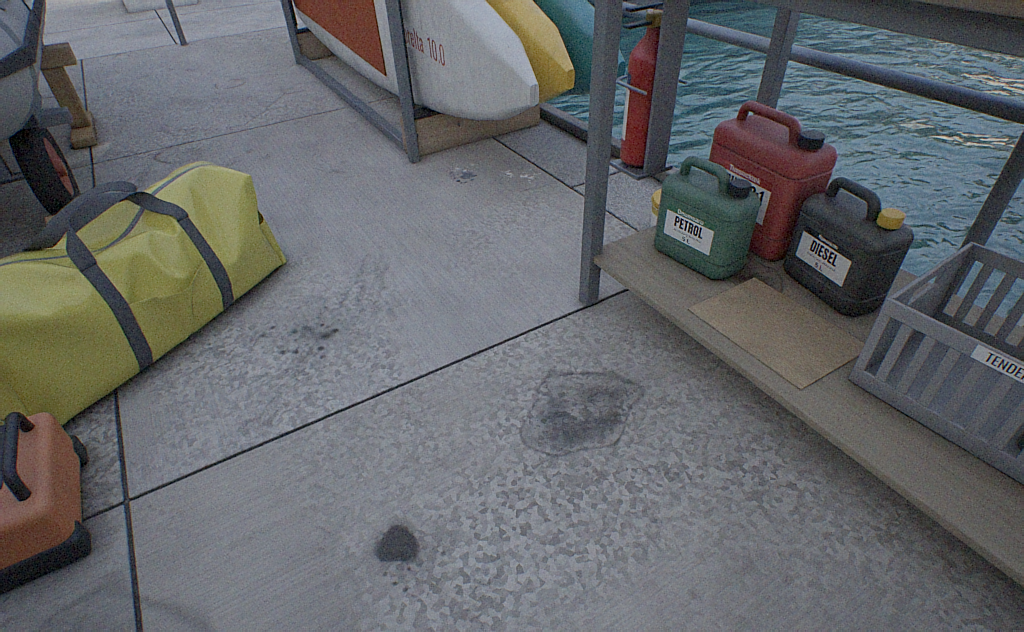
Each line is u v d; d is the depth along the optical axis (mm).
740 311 1296
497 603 983
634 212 1979
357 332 1545
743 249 1360
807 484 1138
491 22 1711
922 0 662
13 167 2469
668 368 1398
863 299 1234
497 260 1785
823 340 1213
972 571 995
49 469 1061
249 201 1595
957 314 1190
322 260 1822
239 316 1618
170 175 1550
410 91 2249
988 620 933
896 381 1110
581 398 1334
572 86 1830
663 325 1520
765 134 1376
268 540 1089
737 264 1380
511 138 2507
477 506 1128
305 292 1694
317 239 1921
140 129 2757
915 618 940
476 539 1075
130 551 1090
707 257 1366
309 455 1238
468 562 1041
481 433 1266
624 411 1299
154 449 1267
